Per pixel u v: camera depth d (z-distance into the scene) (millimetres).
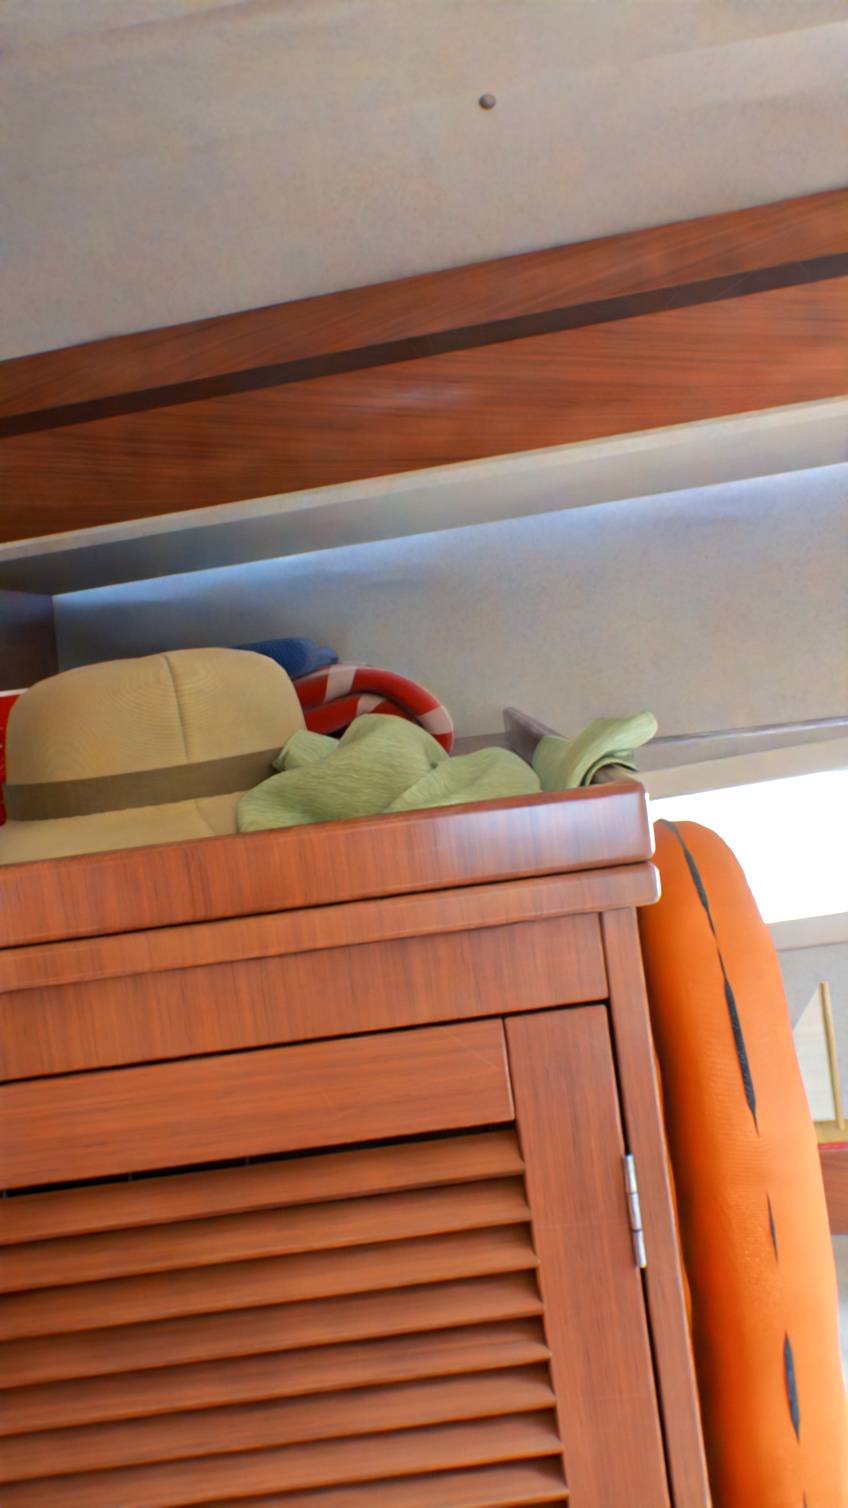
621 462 1200
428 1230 648
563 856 630
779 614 1545
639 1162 650
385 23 843
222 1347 652
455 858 629
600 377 952
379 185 970
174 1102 645
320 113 927
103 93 894
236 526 1250
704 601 1566
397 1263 655
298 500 1021
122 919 629
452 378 969
